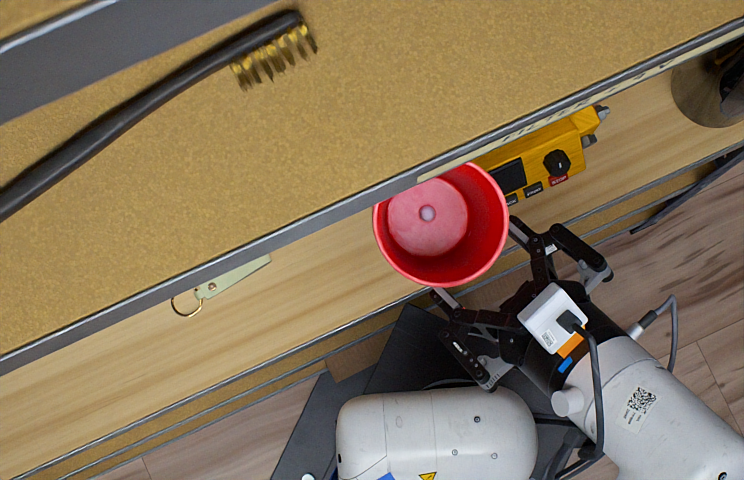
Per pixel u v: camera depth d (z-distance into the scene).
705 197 2.133
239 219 0.645
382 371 1.542
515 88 0.653
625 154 1.390
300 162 0.648
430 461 1.221
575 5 0.658
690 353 2.103
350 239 1.379
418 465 1.222
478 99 0.652
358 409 1.242
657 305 2.112
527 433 1.233
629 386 1.020
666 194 1.699
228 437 2.087
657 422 0.997
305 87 0.653
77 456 1.659
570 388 1.040
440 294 1.158
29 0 0.277
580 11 0.657
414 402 1.244
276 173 0.648
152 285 0.642
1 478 1.350
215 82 0.653
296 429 2.076
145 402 1.359
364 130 0.650
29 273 0.642
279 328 1.368
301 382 2.001
